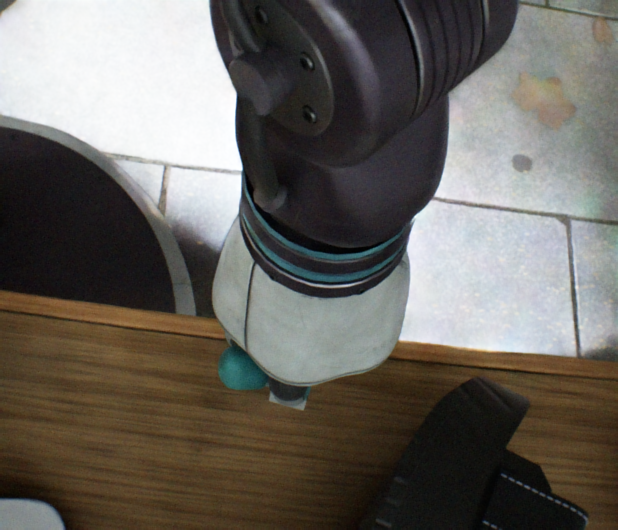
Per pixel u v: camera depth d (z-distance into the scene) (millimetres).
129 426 513
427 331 1408
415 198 313
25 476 489
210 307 1370
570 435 553
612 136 1650
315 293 340
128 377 527
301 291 341
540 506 417
